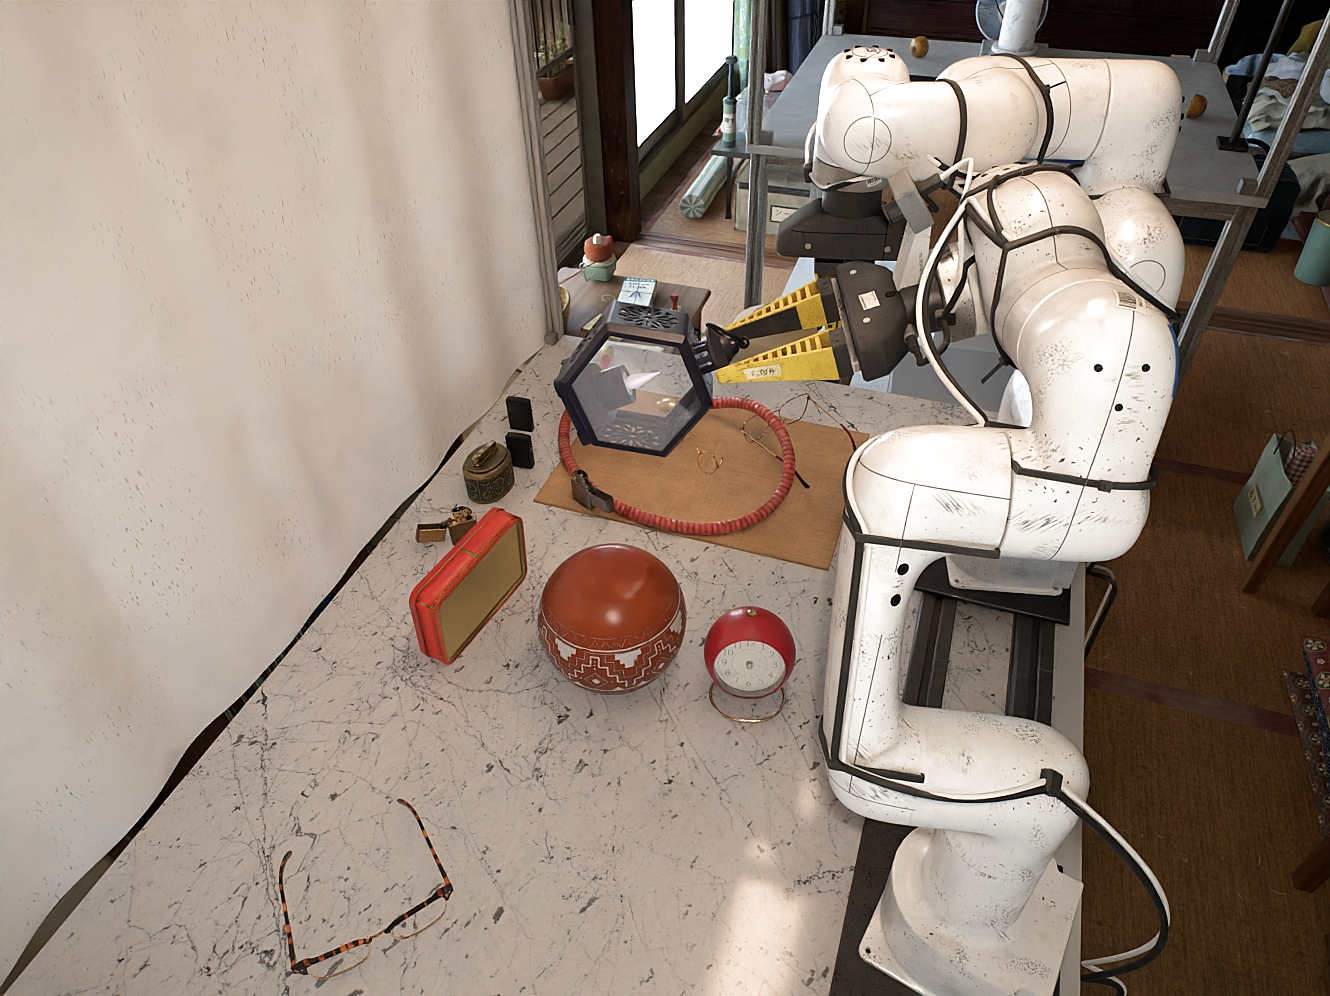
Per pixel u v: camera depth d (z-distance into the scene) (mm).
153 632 898
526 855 883
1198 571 2332
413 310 1193
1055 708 1004
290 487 1033
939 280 704
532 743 978
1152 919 1678
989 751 589
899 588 553
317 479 1080
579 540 1211
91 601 820
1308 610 2228
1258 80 1970
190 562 913
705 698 1017
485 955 814
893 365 714
